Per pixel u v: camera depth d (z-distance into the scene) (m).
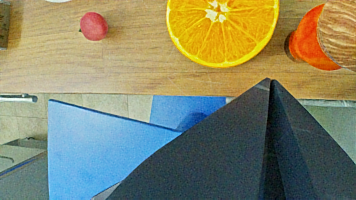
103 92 0.195
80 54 0.193
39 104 1.359
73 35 0.191
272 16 0.122
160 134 0.340
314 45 0.097
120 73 0.187
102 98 1.232
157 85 0.181
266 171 0.059
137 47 0.179
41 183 1.051
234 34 0.130
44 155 1.072
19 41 0.208
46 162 1.091
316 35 0.086
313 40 0.097
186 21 0.135
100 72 0.192
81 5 0.183
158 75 0.179
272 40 0.153
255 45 0.128
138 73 0.183
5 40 0.208
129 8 0.174
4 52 0.216
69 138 0.386
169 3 0.136
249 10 0.125
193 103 1.095
